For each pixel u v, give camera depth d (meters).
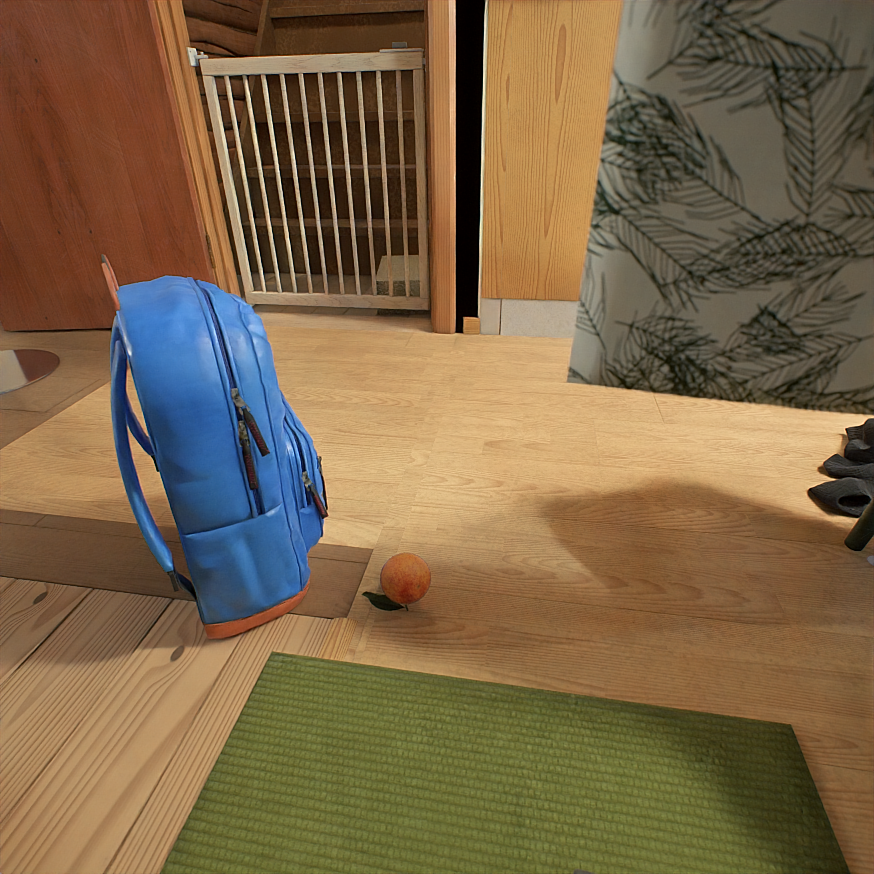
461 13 1.370
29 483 1.093
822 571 0.850
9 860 0.537
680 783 0.583
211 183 1.746
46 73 1.497
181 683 0.701
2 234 1.699
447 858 0.528
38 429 1.283
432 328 1.821
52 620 0.793
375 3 2.464
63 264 1.751
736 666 0.708
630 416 1.288
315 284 2.335
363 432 1.245
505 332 1.760
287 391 1.436
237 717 0.660
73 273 1.766
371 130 2.450
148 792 0.589
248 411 0.646
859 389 0.279
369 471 1.109
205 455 0.636
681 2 0.221
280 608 0.773
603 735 0.629
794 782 0.581
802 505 0.991
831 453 1.136
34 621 0.792
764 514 0.971
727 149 0.241
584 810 0.562
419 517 0.980
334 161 2.541
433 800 0.572
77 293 1.799
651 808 0.562
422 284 1.849
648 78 0.235
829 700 0.666
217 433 0.633
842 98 0.224
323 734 0.635
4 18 1.434
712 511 0.980
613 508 0.993
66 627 0.782
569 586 0.832
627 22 0.228
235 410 0.634
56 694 0.691
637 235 0.266
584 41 1.350
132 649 0.747
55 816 0.570
